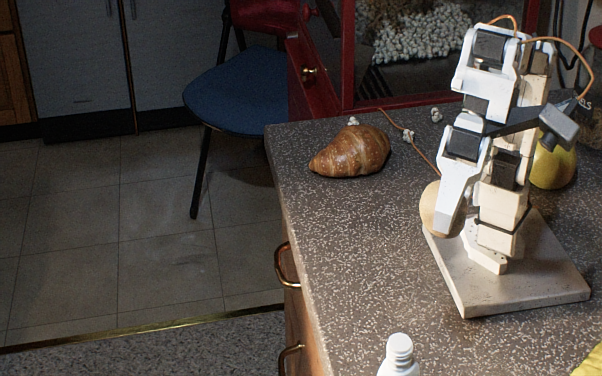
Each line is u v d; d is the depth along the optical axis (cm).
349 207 111.8
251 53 265.9
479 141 72.4
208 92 244.5
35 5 285.2
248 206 278.4
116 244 262.8
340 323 93.3
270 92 243.7
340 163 115.9
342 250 104.2
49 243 264.1
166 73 307.4
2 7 282.9
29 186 291.6
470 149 72.7
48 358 222.3
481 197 92.9
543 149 110.9
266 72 255.3
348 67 138.0
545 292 94.2
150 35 299.0
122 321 233.4
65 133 312.8
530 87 89.6
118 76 303.8
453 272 97.5
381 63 156.8
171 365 219.1
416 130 128.4
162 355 222.2
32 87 299.4
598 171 117.7
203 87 247.4
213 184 289.9
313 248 104.7
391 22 168.1
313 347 116.0
